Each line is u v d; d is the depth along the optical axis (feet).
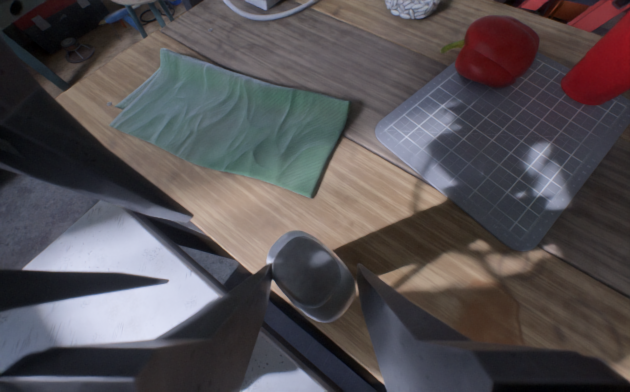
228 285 2.596
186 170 0.905
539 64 1.081
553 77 1.047
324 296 0.290
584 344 0.654
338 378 1.976
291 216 0.822
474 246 0.767
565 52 1.119
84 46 3.940
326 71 1.103
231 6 1.199
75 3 3.761
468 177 0.859
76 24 3.904
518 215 0.798
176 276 0.812
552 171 0.861
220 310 0.250
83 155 0.235
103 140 0.971
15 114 0.205
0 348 0.738
